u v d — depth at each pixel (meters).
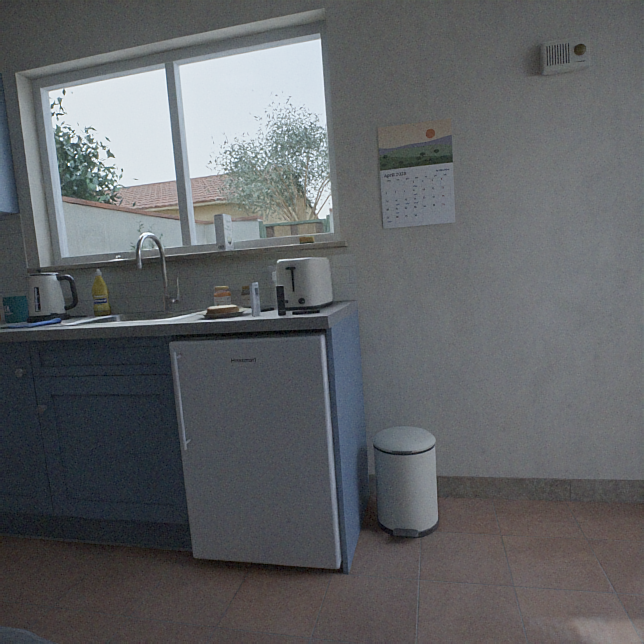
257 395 1.590
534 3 1.816
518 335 1.988
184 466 1.689
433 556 1.712
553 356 1.968
